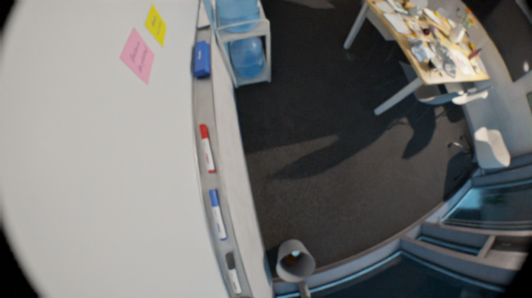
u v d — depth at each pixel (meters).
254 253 0.772
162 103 0.271
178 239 0.213
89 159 0.099
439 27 0.943
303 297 0.728
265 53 1.636
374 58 1.644
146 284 0.103
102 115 0.125
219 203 0.363
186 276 0.184
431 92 1.022
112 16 0.124
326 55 1.633
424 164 1.280
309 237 1.145
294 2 1.933
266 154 1.343
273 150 1.352
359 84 1.533
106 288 0.052
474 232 0.408
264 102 1.473
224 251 0.328
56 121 0.062
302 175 1.293
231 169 0.793
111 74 0.141
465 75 0.767
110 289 0.055
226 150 0.778
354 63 1.611
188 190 0.305
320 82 1.533
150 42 0.233
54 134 0.059
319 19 1.819
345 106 1.461
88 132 0.102
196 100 0.440
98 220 0.087
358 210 1.195
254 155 1.342
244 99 1.484
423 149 1.327
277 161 1.327
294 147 1.358
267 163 1.323
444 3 1.140
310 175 1.292
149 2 0.211
